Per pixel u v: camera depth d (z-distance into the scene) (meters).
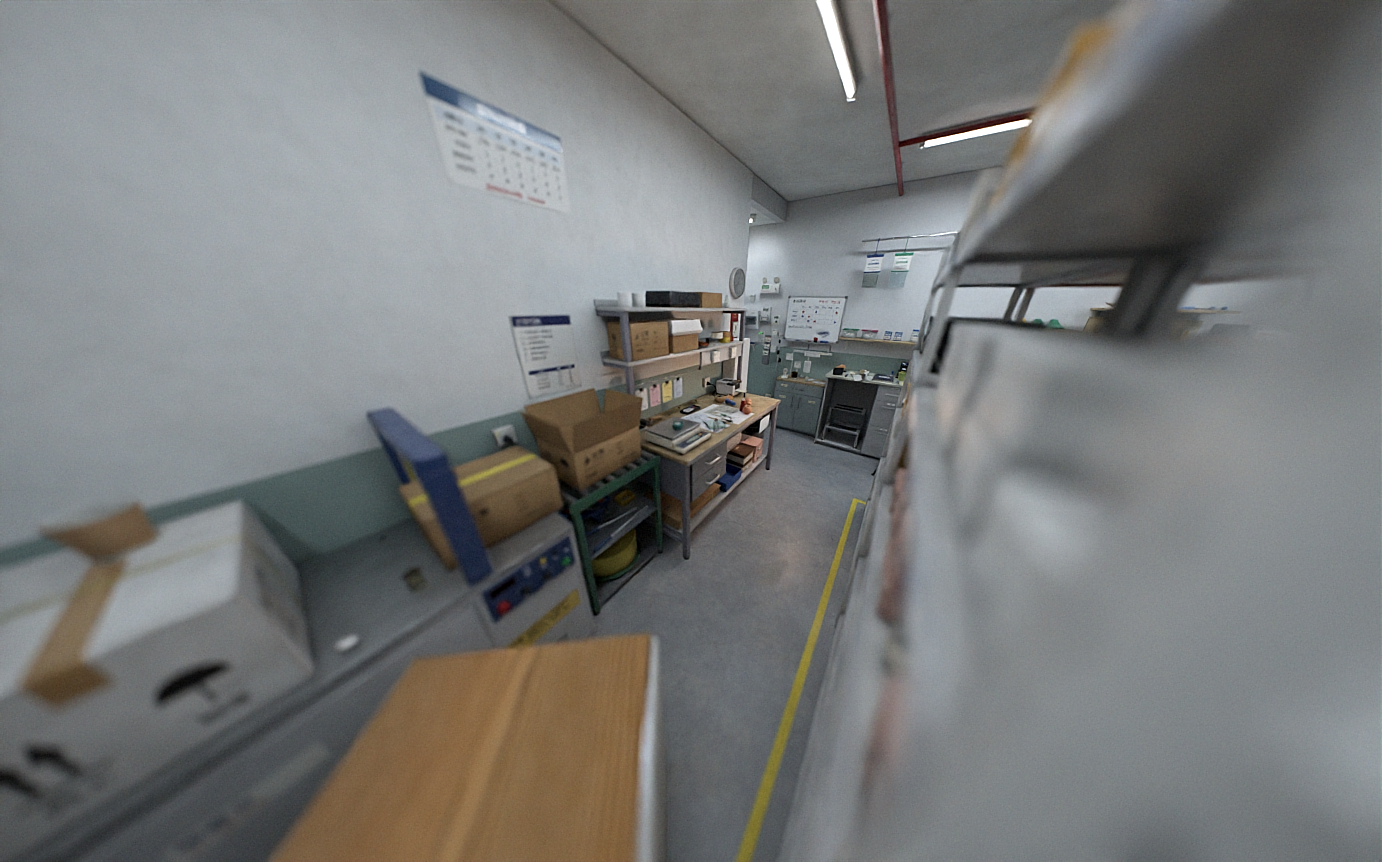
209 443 0.798
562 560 1.169
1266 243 0.501
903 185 2.787
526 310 1.381
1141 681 0.073
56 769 0.463
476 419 1.320
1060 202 0.405
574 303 1.567
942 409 0.614
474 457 1.350
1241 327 0.067
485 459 1.235
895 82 1.549
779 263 3.660
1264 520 0.055
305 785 0.696
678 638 1.517
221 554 0.653
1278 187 0.334
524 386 1.458
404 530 1.132
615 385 1.938
